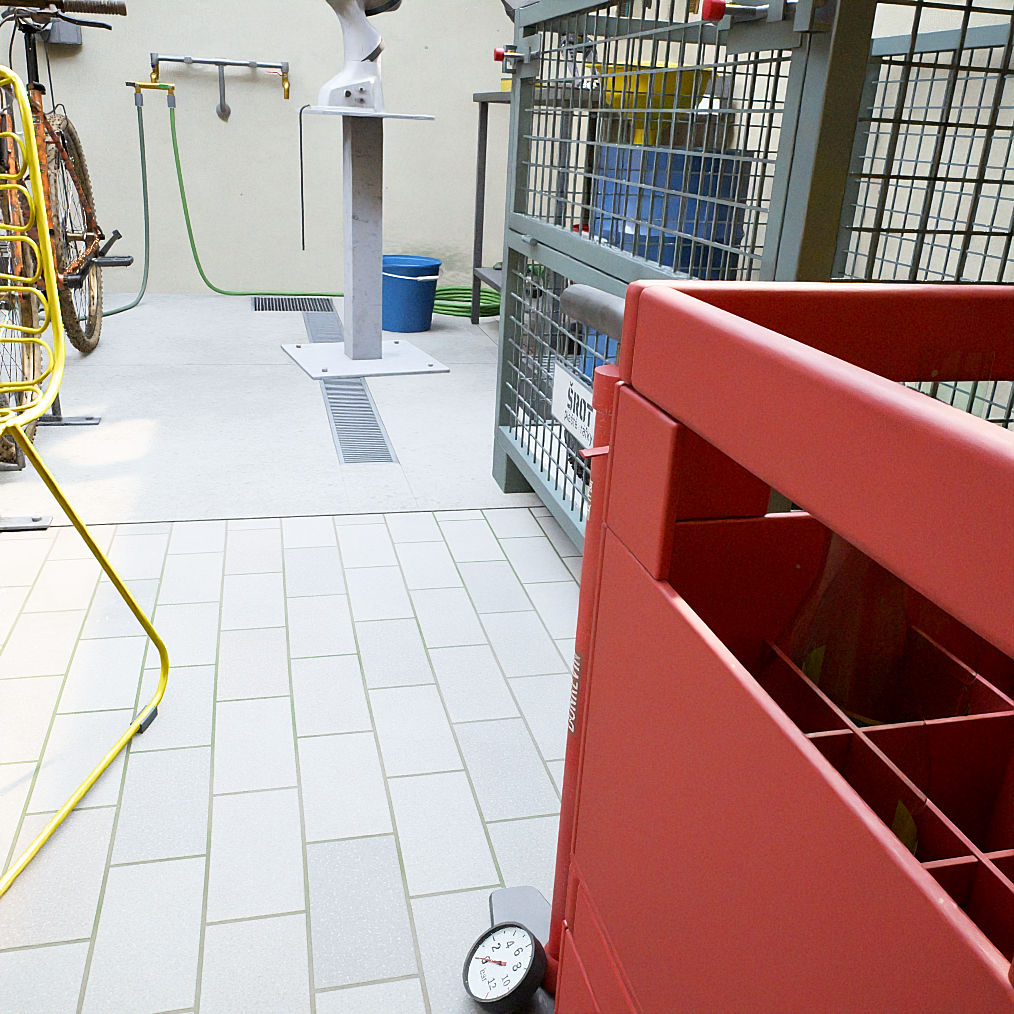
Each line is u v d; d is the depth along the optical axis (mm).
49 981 908
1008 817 408
